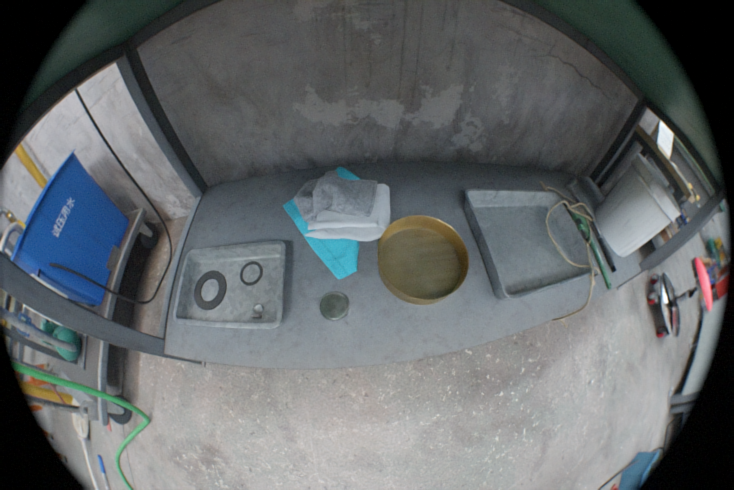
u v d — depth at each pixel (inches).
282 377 20.51
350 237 20.19
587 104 17.09
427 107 22.18
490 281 18.54
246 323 15.20
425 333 16.47
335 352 15.86
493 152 28.05
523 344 21.20
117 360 17.91
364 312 17.52
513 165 30.19
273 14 11.33
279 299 16.29
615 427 9.79
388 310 17.57
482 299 17.69
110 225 18.76
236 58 14.32
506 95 19.61
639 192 12.66
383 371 21.01
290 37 13.85
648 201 11.32
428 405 18.77
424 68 17.83
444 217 22.37
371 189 23.68
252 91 18.09
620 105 14.19
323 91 19.74
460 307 17.44
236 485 12.26
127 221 22.68
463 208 23.03
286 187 24.98
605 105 15.75
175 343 15.26
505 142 26.23
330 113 22.26
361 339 16.39
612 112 16.18
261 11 10.73
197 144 21.82
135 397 15.64
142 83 10.40
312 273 19.34
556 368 18.71
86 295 13.09
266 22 11.89
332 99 20.73
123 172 20.53
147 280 25.93
